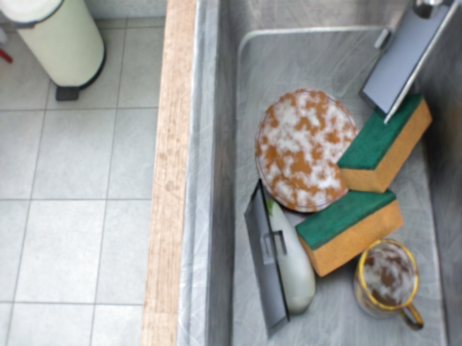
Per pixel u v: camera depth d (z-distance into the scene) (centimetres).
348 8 80.8
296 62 83.3
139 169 160.5
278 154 77.6
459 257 63.4
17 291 151.0
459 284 63.2
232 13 78.6
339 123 77.2
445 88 68.7
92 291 148.7
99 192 159.2
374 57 82.2
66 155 164.8
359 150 69.3
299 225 70.2
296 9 81.5
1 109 173.4
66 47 153.8
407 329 67.7
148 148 162.7
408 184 74.4
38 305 148.9
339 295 70.1
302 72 82.6
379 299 68.8
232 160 76.5
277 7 81.3
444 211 68.4
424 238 71.5
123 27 179.9
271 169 75.8
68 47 154.3
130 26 179.8
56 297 149.2
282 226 68.4
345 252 65.1
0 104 174.1
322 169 76.0
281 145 78.0
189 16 67.7
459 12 64.5
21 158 166.2
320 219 68.6
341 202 70.1
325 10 81.4
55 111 171.0
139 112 167.5
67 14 146.7
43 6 139.1
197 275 55.5
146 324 54.5
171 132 62.0
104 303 147.1
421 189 74.0
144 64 173.7
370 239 65.6
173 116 62.8
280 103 79.0
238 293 71.5
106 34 179.7
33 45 150.8
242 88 82.7
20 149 167.3
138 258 150.7
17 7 139.2
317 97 79.0
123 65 174.5
